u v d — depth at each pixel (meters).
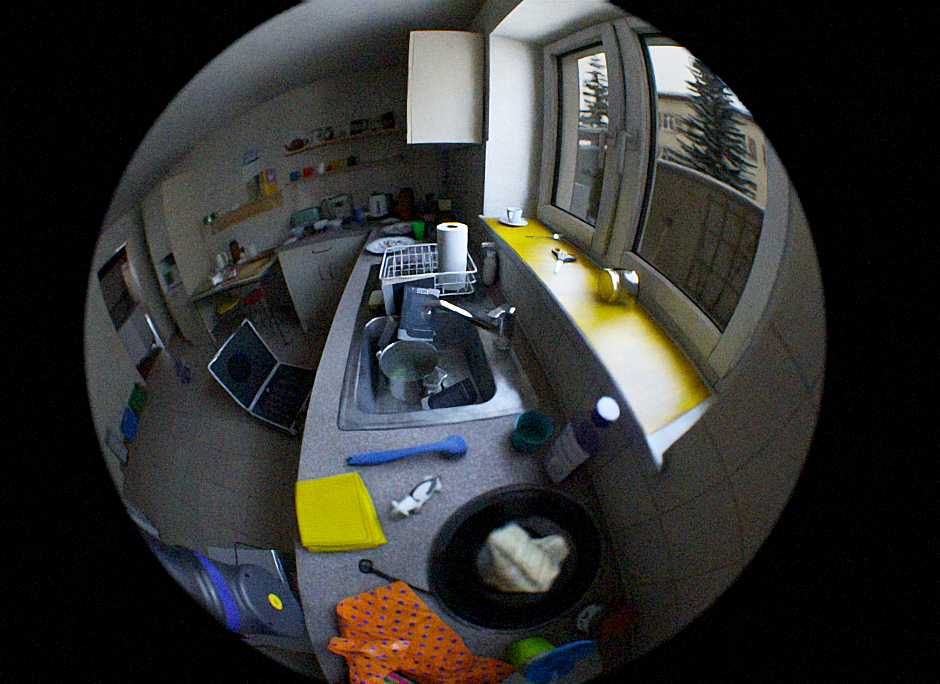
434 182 1.974
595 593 0.202
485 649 0.136
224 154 1.090
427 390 0.747
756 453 0.072
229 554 0.218
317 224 1.730
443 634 0.169
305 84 0.941
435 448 0.445
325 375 0.618
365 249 1.296
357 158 1.675
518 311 0.805
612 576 0.223
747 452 0.087
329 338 0.731
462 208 1.495
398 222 1.712
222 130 0.859
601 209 0.600
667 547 0.154
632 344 0.410
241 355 1.321
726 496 0.095
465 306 0.858
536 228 0.942
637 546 0.221
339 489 0.376
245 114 0.885
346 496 0.368
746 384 0.111
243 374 1.313
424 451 0.442
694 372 0.344
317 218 1.809
